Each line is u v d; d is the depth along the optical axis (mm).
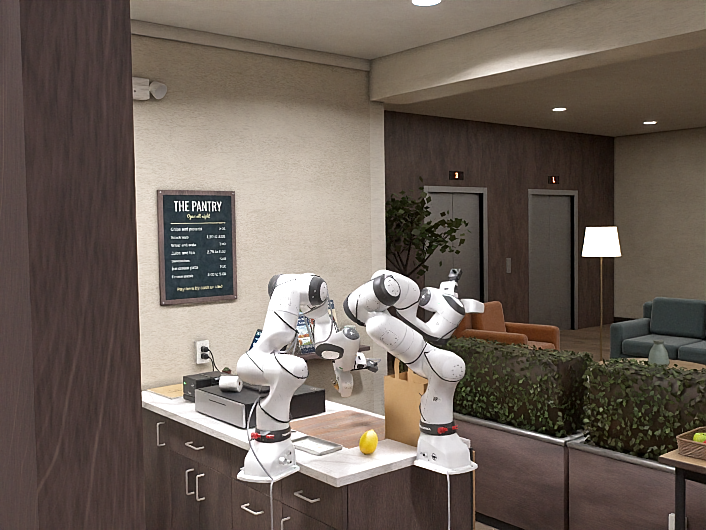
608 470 3636
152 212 3813
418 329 2704
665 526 3423
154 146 3810
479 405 4324
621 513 3592
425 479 2697
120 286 285
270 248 4273
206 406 3247
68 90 271
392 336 2444
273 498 2780
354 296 2499
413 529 2665
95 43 276
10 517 296
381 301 2433
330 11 3627
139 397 291
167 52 3841
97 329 280
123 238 285
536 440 3958
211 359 3917
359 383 4724
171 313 3895
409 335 2473
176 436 3373
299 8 3569
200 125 3971
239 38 4086
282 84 4294
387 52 4503
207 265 4000
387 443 2811
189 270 3933
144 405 3565
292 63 4334
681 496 2974
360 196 4687
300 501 2642
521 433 4024
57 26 267
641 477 3504
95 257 278
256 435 2485
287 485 2701
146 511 3661
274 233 4287
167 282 3856
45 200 266
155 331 3841
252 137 4177
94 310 279
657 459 3505
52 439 270
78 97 273
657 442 3501
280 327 2528
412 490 2657
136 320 289
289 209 4349
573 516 3801
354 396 4701
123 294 286
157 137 3819
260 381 2504
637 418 3574
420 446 2564
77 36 272
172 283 3874
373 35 4097
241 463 2943
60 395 272
